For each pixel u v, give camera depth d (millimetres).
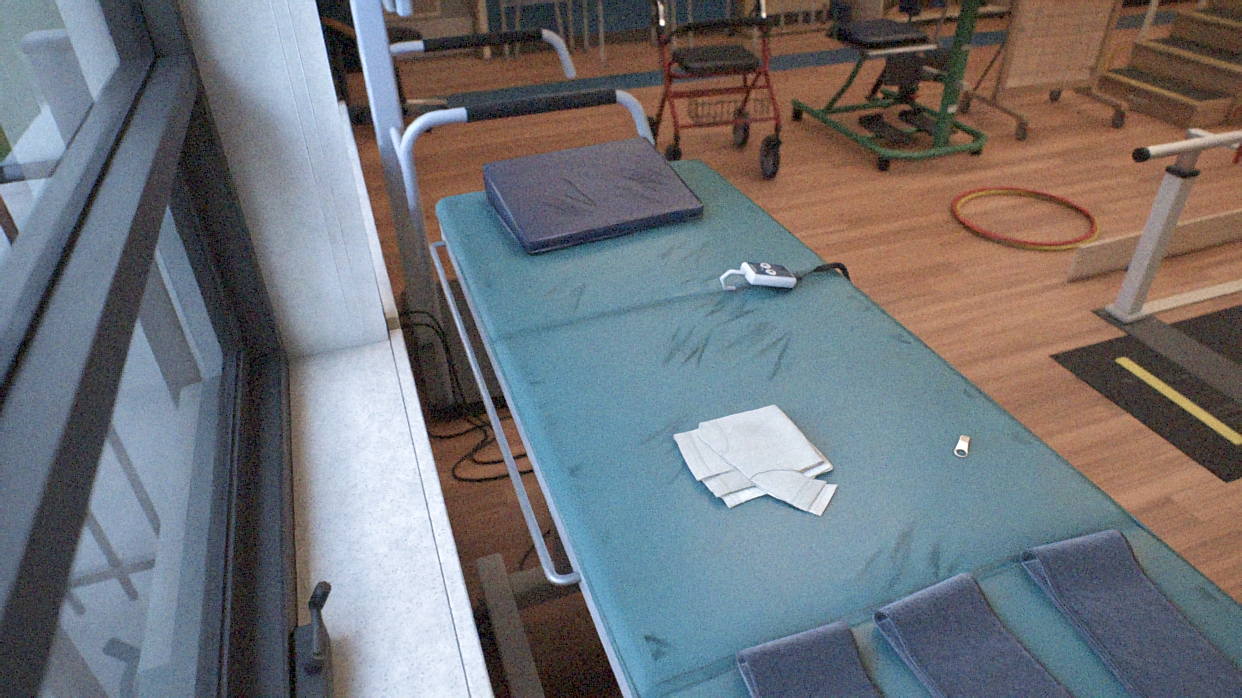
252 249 1198
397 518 1035
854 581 912
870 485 1037
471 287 1502
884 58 5802
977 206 3709
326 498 1066
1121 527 987
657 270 1520
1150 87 4672
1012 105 4898
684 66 3706
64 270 543
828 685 791
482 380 1386
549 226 1601
